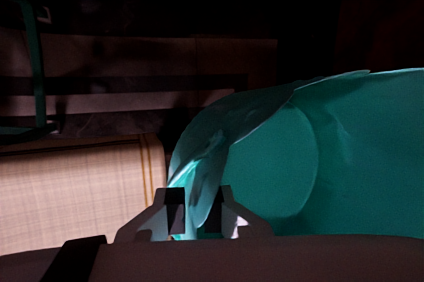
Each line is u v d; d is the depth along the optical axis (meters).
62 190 0.296
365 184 0.227
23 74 0.900
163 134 1.075
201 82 1.075
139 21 0.964
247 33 1.087
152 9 0.968
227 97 0.207
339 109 0.206
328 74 1.132
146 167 0.316
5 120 0.914
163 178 0.325
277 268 0.071
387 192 0.212
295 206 0.277
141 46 0.983
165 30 0.995
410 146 0.183
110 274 0.070
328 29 1.114
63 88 0.939
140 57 0.990
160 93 1.037
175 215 0.117
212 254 0.076
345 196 0.244
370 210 0.224
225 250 0.077
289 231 0.272
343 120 0.215
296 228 0.270
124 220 0.326
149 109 1.038
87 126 0.987
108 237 0.325
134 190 0.321
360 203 0.232
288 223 0.279
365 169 0.224
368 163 0.219
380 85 0.147
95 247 0.078
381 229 0.216
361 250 0.078
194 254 0.076
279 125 0.247
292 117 0.250
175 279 0.068
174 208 0.115
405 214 0.204
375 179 0.218
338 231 0.240
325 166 0.264
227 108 0.163
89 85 0.960
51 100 0.937
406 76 0.131
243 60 1.107
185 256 0.075
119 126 1.020
